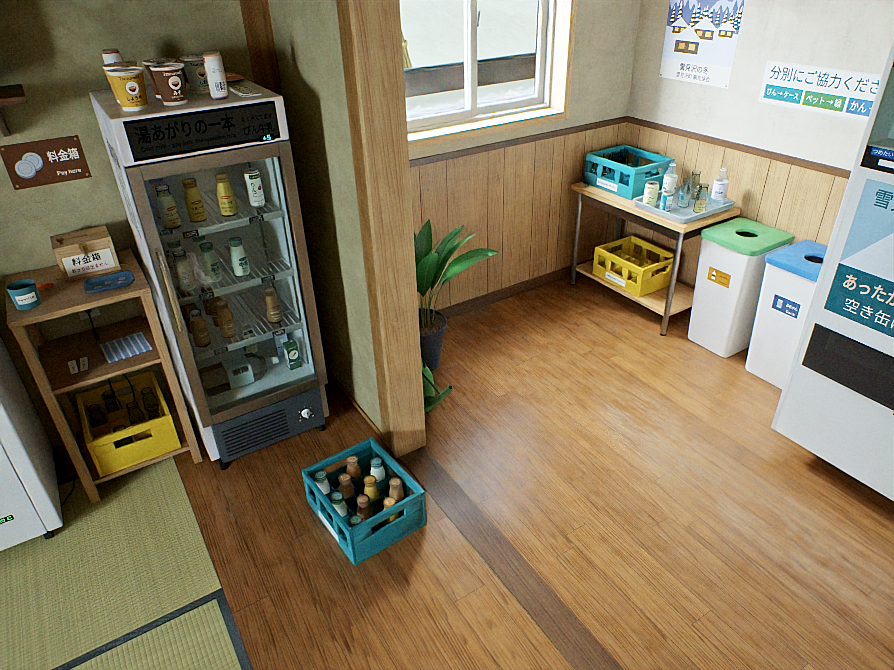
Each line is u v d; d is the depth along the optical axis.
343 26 1.784
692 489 2.362
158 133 1.818
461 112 3.091
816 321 2.200
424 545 2.170
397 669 1.799
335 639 1.882
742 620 1.903
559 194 3.542
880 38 2.409
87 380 2.167
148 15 2.136
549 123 3.283
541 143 3.311
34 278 2.215
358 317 2.446
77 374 2.199
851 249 2.025
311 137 2.288
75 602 2.011
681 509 2.280
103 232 2.228
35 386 2.458
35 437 2.246
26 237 2.224
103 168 2.261
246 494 2.393
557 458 2.520
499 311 3.538
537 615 1.934
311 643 1.873
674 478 2.411
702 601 1.961
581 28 3.132
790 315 2.702
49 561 2.150
